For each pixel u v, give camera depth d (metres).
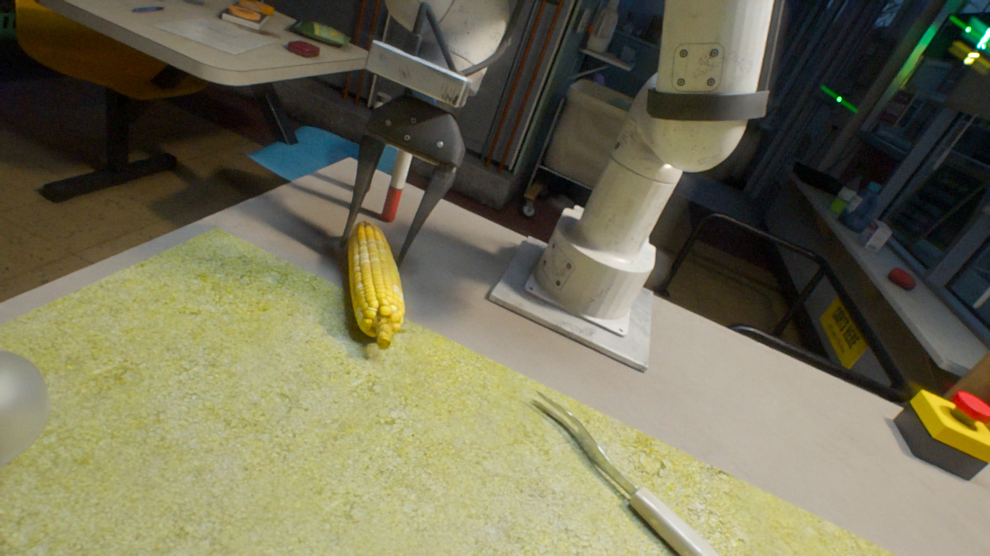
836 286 2.319
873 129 3.712
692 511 0.445
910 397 1.626
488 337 0.556
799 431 0.603
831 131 3.897
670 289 2.984
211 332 0.433
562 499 0.411
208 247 0.523
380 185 0.775
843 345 2.097
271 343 0.445
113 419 0.345
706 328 0.740
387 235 0.662
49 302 0.408
